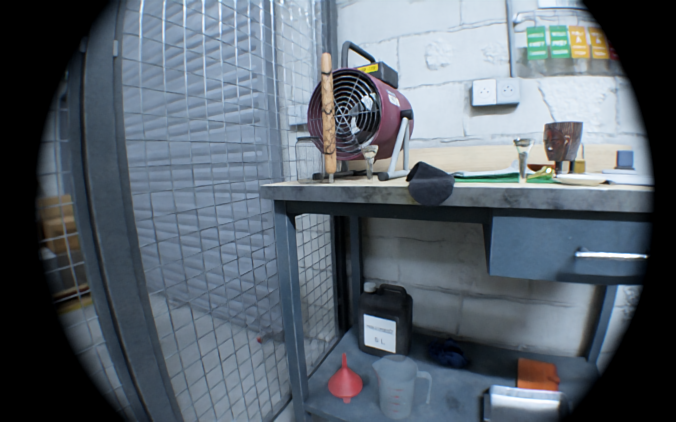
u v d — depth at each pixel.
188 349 1.318
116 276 0.416
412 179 0.532
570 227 0.414
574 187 0.396
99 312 0.397
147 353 0.458
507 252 0.464
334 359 0.986
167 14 1.547
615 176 0.539
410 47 0.992
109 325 0.411
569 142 0.548
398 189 0.522
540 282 0.913
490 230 0.489
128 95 1.849
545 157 0.828
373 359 0.977
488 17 0.858
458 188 0.473
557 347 0.908
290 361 0.773
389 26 1.012
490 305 1.003
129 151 1.911
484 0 0.852
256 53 1.206
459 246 1.026
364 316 0.984
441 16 0.925
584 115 0.780
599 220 0.391
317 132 0.747
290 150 1.304
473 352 0.971
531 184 0.458
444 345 1.016
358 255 1.152
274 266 1.350
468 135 0.954
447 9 0.911
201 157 1.525
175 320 1.589
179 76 1.550
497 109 0.898
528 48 0.777
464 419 0.690
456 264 1.040
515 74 0.841
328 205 0.640
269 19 1.193
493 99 0.864
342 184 0.602
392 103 0.649
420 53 0.980
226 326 1.540
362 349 1.013
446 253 1.051
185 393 1.024
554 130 0.568
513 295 0.961
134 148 1.875
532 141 0.445
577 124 0.539
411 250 1.113
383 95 0.611
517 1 0.806
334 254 1.181
